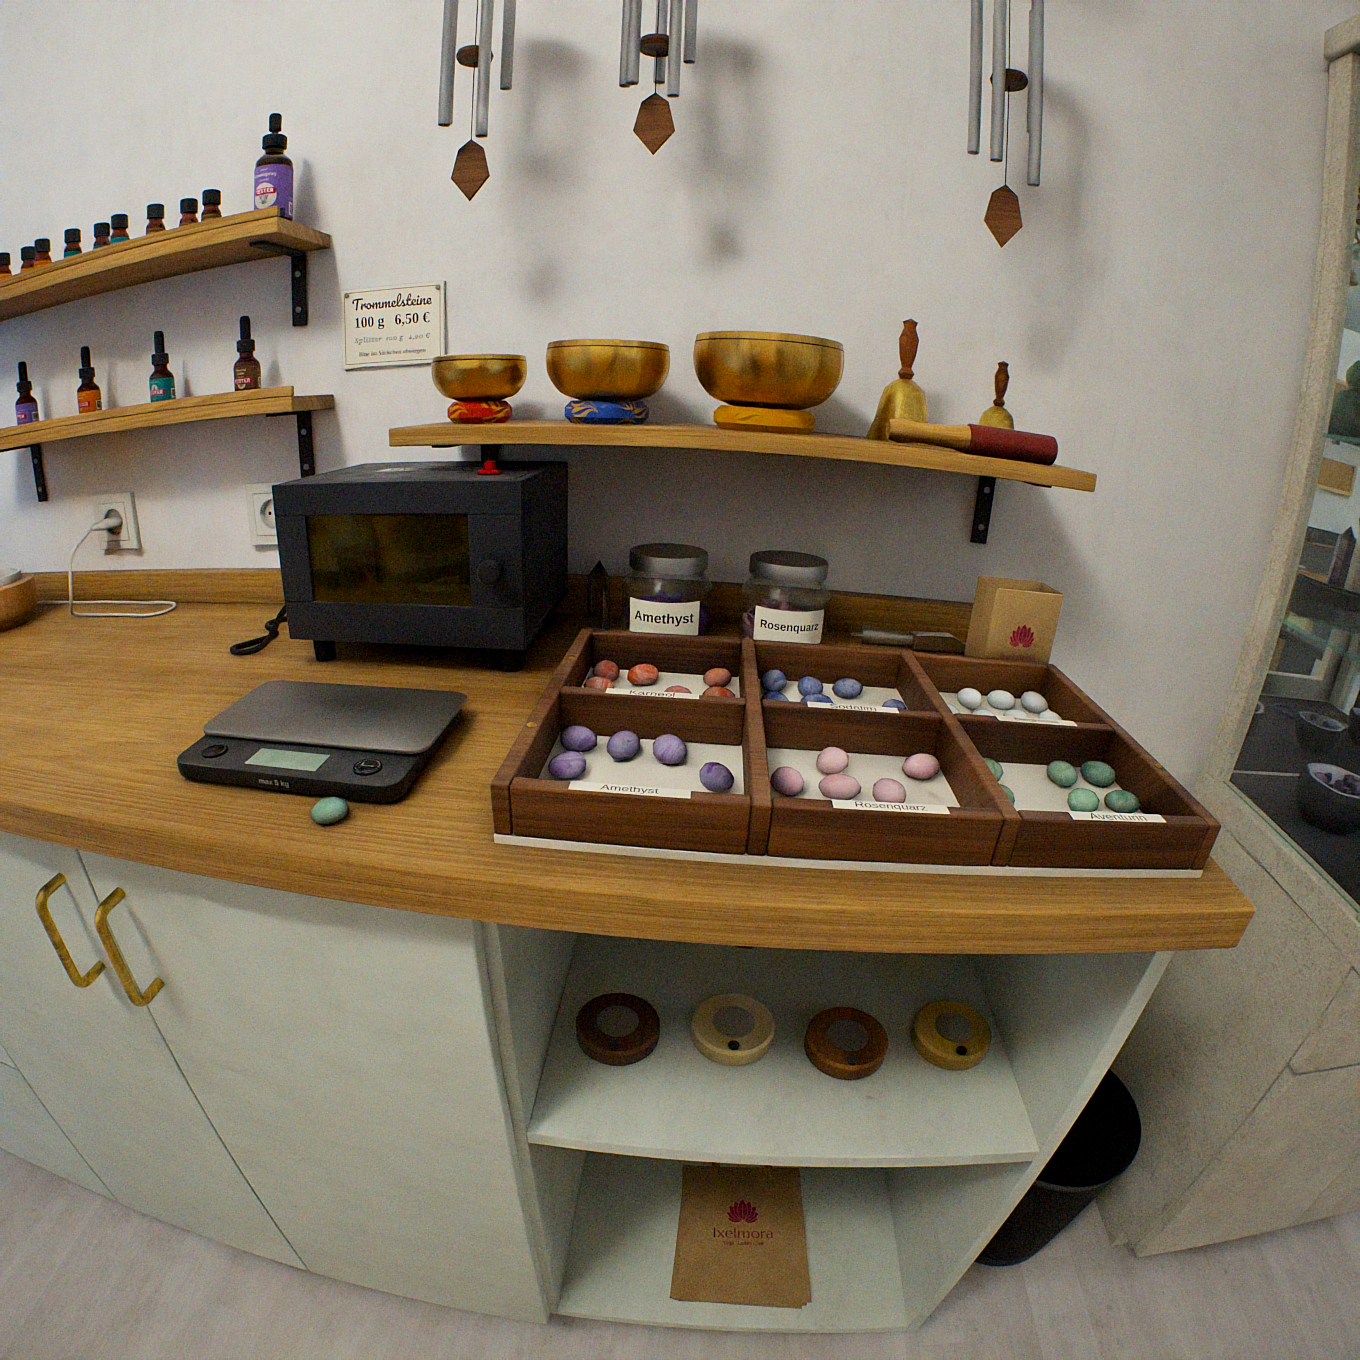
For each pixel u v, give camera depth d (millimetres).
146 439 826
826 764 505
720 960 788
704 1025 673
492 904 404
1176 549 776
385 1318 800
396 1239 676
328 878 410
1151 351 682
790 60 595
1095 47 539
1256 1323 701
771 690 639
